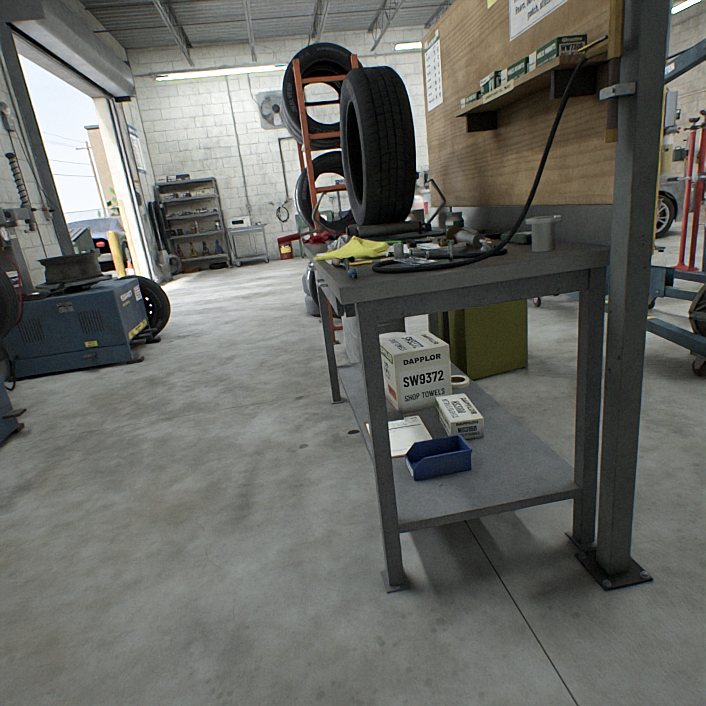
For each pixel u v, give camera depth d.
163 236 9.155
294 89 3.365
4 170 4.344
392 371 1.977
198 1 7.435
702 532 1.443
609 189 1.183
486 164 1.826
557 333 3.414
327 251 1.925
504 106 1.609
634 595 1.259
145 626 1.349
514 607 1.267
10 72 4.712
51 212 5.099
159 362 3.896
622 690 1.034
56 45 5.307
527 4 1.401
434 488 1.472
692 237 4.524
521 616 1.238
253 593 1.419
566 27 1.247
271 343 4.051
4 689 1.211
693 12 9.882
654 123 0.983
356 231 1.990
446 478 1.516
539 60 1.212
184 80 9.533
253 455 2.224
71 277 3.845
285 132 10.077
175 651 1.259
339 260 1.367
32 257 4.590
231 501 1.888
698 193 4.394
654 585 1.282
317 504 1.803
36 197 4.853
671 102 4.261
